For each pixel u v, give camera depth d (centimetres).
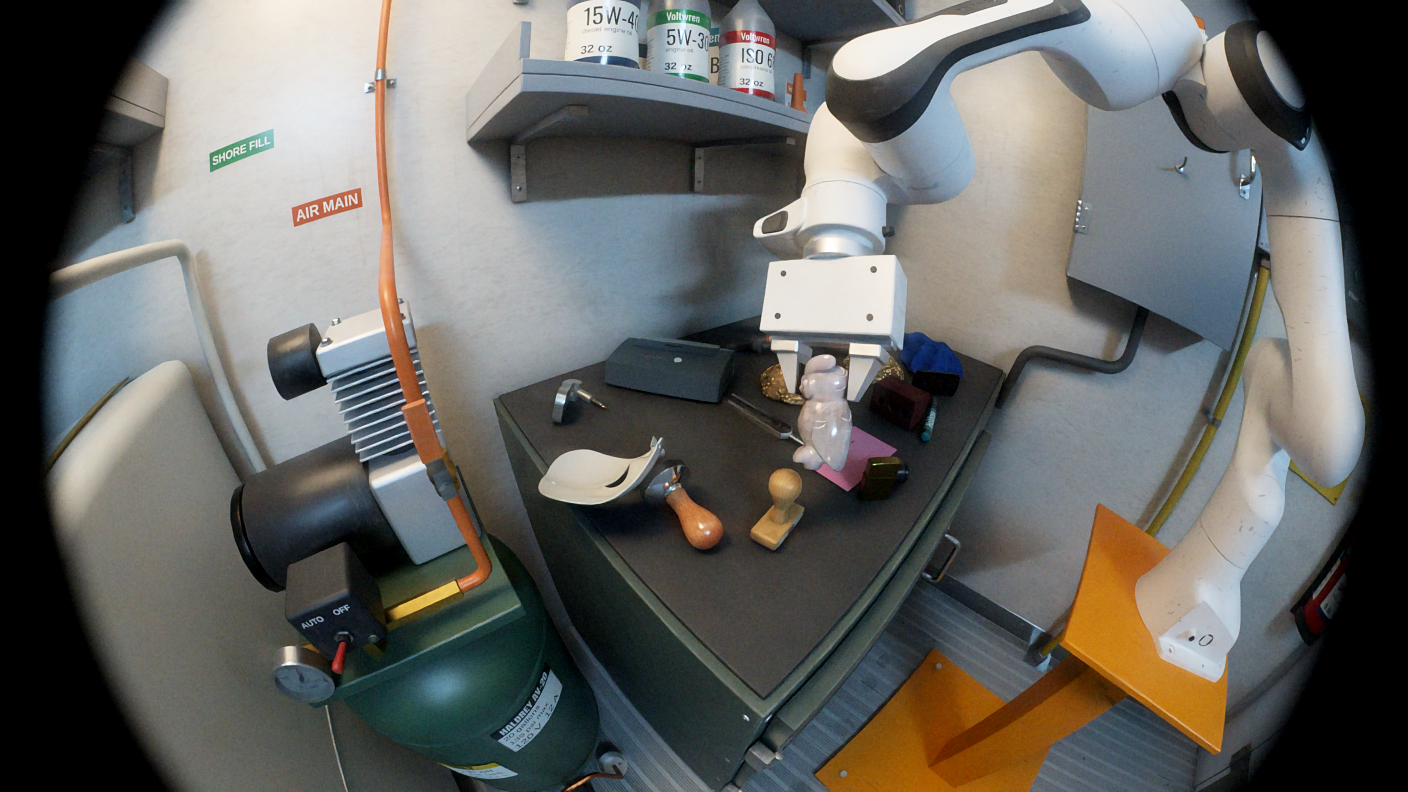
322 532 25.7
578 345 72.2
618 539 37.3
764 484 45.1
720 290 92.2
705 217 80.5
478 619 31.0
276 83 19.2
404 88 33.6
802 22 63.2
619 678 71.4
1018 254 69.0
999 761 43.1
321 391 41.3
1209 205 24.2
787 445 51.9
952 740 62.6
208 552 17.8
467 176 46.5
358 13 22.2
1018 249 68.6
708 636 28.5
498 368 62.6
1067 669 37.2
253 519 20.8
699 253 83.5
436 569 35.1
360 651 24.1
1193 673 14.3
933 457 49.4
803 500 42.8
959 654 88.4
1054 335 67.8
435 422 33.8
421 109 36.9
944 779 55.5
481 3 33.4
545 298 64.0
